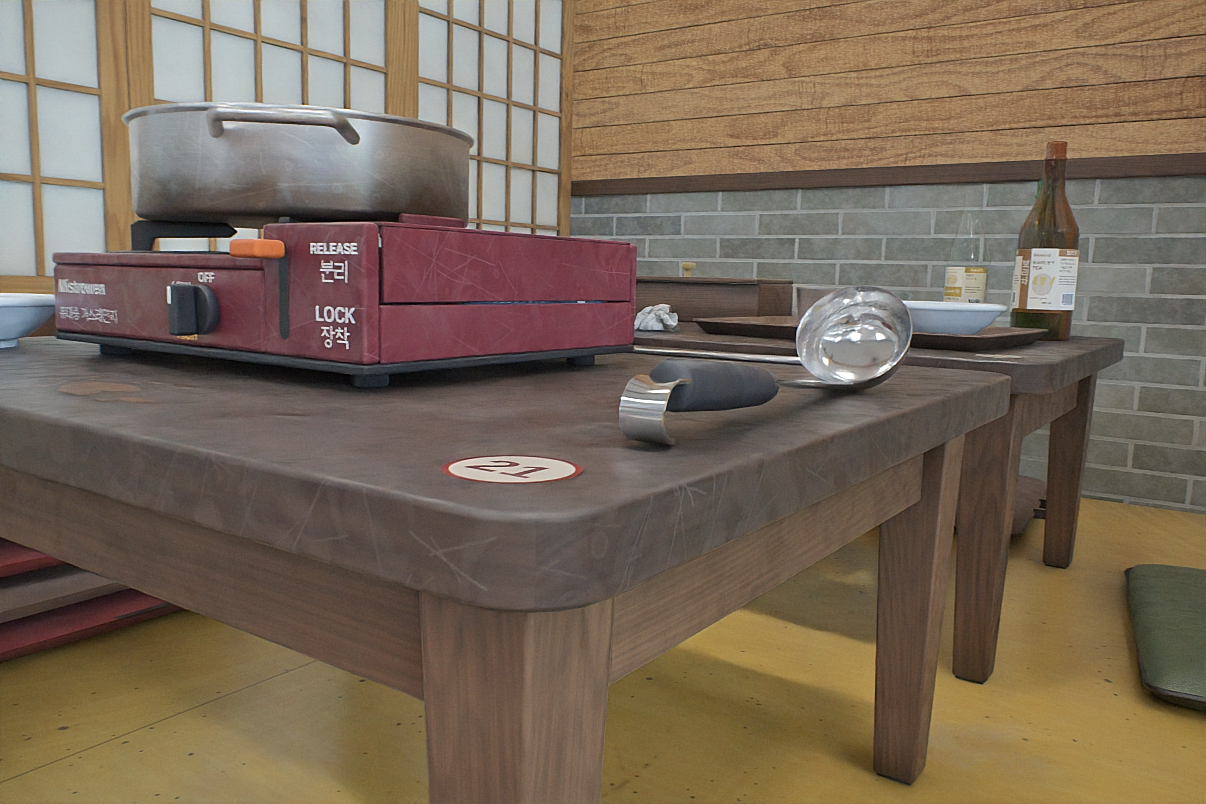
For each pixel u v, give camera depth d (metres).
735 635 1.061
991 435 0.909
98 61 1.445
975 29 1.873
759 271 2.190
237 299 0.564
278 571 0.400
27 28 1.356
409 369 0.532
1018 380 0.863
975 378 0.691
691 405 0.383
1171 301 1.726
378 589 0.364
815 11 2.056
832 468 0.423
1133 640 1.079
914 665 0.734
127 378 0.553
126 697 0.869
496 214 2.229
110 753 0.769
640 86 2.326
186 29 1.560
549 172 2.363
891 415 0.489
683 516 0.313
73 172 1.436
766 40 2.127
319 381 0.564
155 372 0.588
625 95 2.359
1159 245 1.729
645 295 1.515
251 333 0.559
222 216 0.621
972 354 0.931
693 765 0.775
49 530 0.516
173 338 0.607
